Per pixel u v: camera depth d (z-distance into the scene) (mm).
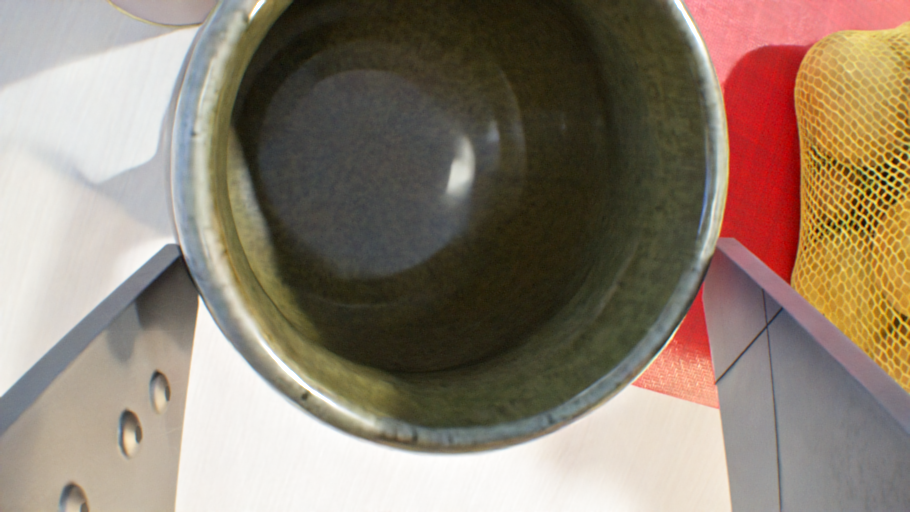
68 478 74
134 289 99
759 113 311
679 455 323
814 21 317
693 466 327
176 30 234
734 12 301
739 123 308
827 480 76
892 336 262
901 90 254
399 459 280
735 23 302
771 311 94
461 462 288
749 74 307
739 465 103
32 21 217
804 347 84
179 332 113
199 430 254
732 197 312
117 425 88
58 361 77
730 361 109
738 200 313
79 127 228
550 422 107
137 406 95
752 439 99
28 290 229
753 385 100
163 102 236
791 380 87
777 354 92
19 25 216
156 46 232
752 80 308
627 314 116
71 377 76
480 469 291
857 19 326
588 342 117
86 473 78
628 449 313
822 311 296
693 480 328
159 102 236
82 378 79
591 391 109
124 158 234
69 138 227
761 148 314
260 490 264
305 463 268
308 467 269
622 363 111
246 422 259
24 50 218
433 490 286
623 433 311
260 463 263
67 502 71
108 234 236
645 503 321
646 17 108
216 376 254
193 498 256
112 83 229
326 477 271
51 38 220
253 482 263
